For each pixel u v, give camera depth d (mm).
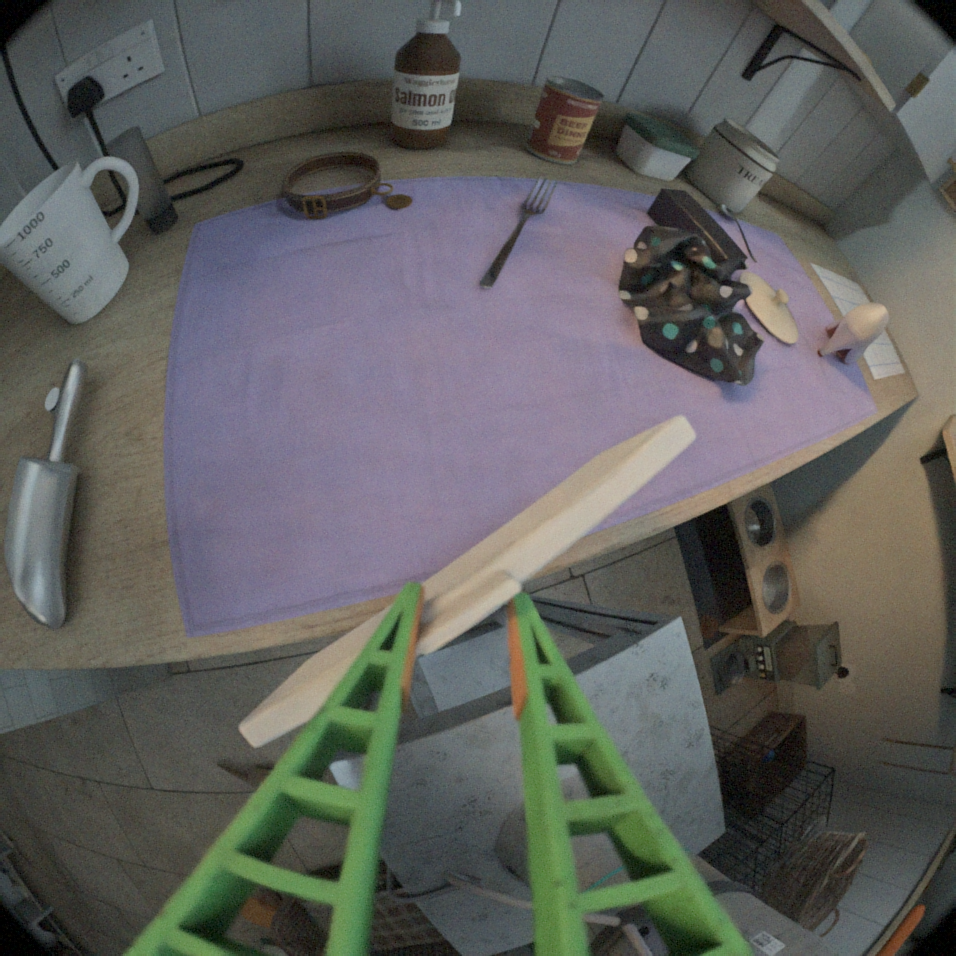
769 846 636
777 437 307
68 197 109
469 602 85
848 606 849
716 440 286
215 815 697
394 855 213
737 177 374
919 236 352
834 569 916
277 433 222
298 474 218
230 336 234
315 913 557
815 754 887
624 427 270
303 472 219
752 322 350
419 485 231
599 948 81
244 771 787
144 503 192
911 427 575
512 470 244
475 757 256
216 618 185
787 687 1104
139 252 239
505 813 243
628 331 298
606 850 164
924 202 280
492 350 266
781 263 435
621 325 299
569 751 56
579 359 279
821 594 974
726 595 1229
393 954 539
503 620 937
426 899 194
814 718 940
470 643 813
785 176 496
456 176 326
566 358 277
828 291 471
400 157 325
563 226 326
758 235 445
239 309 241
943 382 436
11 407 169
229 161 285
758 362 331
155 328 224
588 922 107
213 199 270
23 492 140
